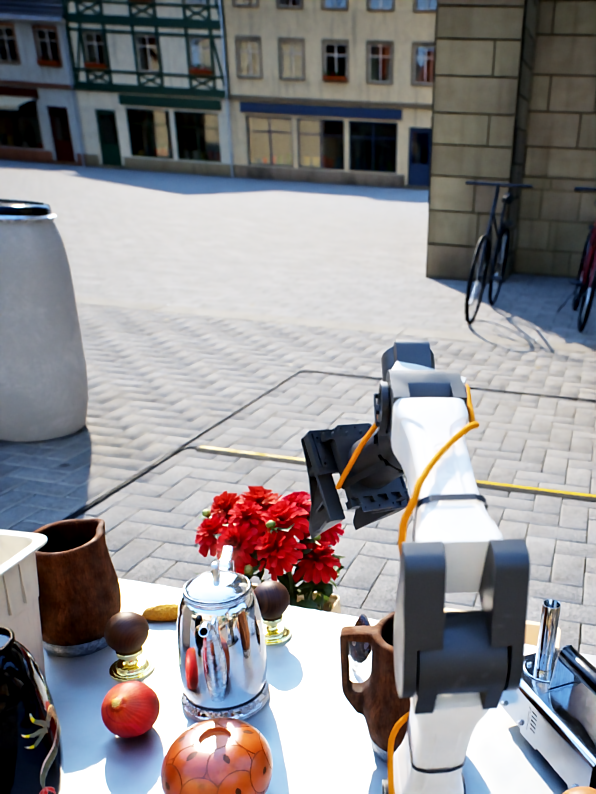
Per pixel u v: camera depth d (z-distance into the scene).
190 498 2.942
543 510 2.999
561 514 2.973
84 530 1.159
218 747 0.856
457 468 0.600
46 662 1.126
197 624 0.964
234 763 0.836
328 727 1.025
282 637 1.202
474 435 3.796
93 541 1.101
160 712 1.037
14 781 0.783
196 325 5.848
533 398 4.457
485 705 0.583
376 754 0.983
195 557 2.517
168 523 2.735
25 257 3.096
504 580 0.532
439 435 0.629
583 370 5.144
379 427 0.721
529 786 0.945
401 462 0.670
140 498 2.919
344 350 5.346
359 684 0.979
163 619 1.230
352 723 1.035
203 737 0.869
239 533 1.454
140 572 2.410
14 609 0.958
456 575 0.566
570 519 2.933
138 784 0.919
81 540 1.167
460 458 0.613
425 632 0.534
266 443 3.542
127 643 1.068
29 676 0.777
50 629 1.106
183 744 0.852
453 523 0.554
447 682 0.552
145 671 1.108
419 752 0.645
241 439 3.575
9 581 0.939
